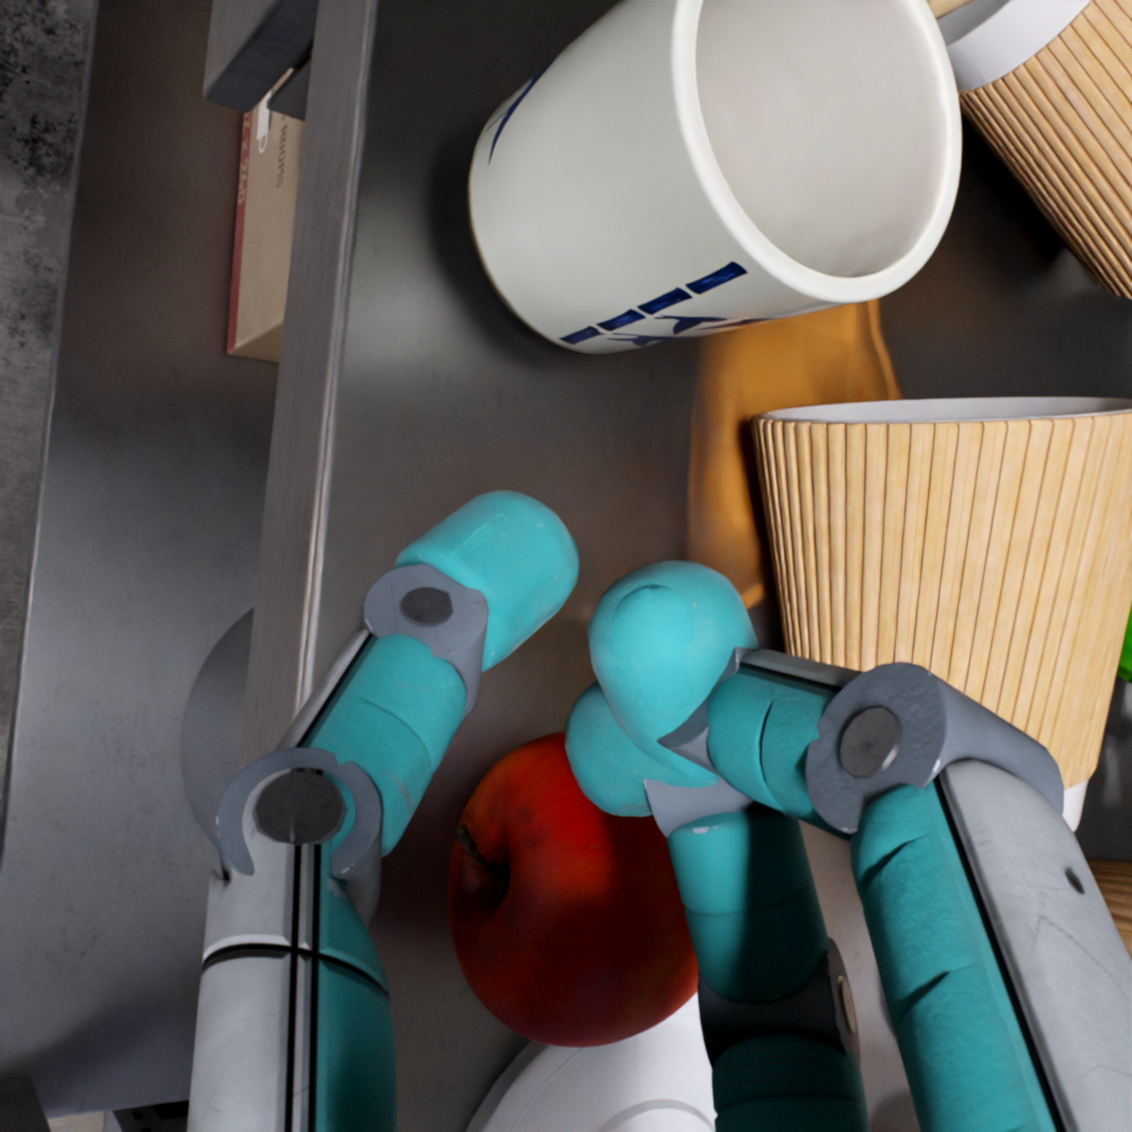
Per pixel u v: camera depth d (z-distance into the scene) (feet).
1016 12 1.023
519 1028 0.783
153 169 2.981
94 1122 3.532
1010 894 0.292
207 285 3.061
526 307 0.863
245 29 1.264
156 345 2.990
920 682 0.348
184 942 3.040
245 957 0.357
